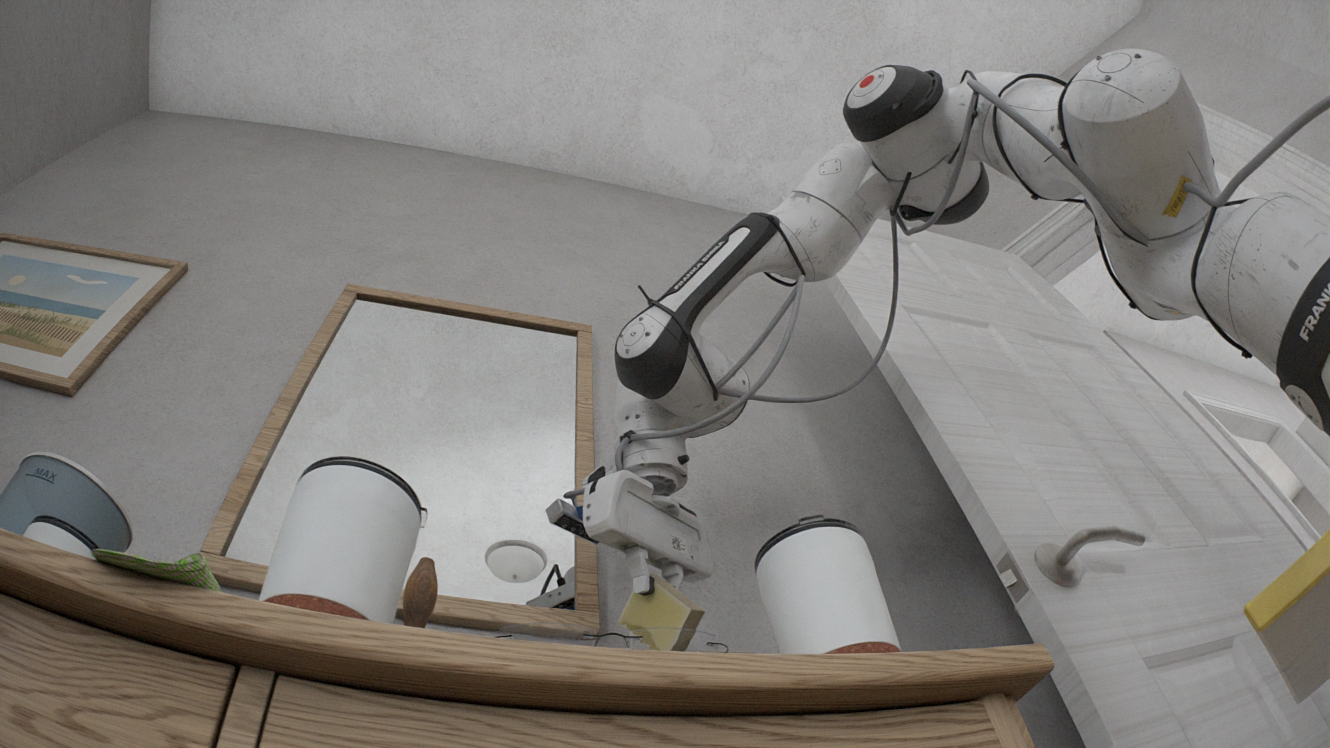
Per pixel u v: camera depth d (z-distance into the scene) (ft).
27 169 4.037
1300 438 8.501
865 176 2.472
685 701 0.993
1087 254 5.822
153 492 2.404
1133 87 1.200
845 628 1.245
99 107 4.936
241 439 2.841
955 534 3.796
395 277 4.446
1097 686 1.741
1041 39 6.705
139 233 3.949
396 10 5.886
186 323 3.366
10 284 2.978
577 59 6.456
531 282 4.917
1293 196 1.017
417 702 0.894
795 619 1.317
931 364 3.333
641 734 0.960
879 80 2.190
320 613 0.875
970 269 4.976
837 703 1.074
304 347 3.543
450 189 5.991
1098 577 2.193
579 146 7.009
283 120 6.327
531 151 6.972
